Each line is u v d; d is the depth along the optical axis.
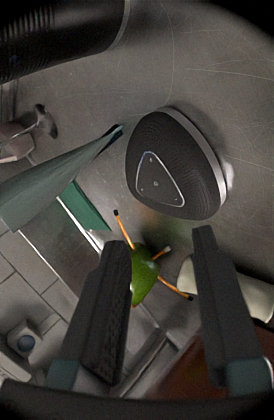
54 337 0.587
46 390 0.052
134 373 0.711
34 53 0.118
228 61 0.122
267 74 0.111
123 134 0.241
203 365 0.267
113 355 0.083
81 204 0.485
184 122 0.167
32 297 0.559
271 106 0.122
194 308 0.424
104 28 0.139
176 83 0.158
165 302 0.533
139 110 0.202
